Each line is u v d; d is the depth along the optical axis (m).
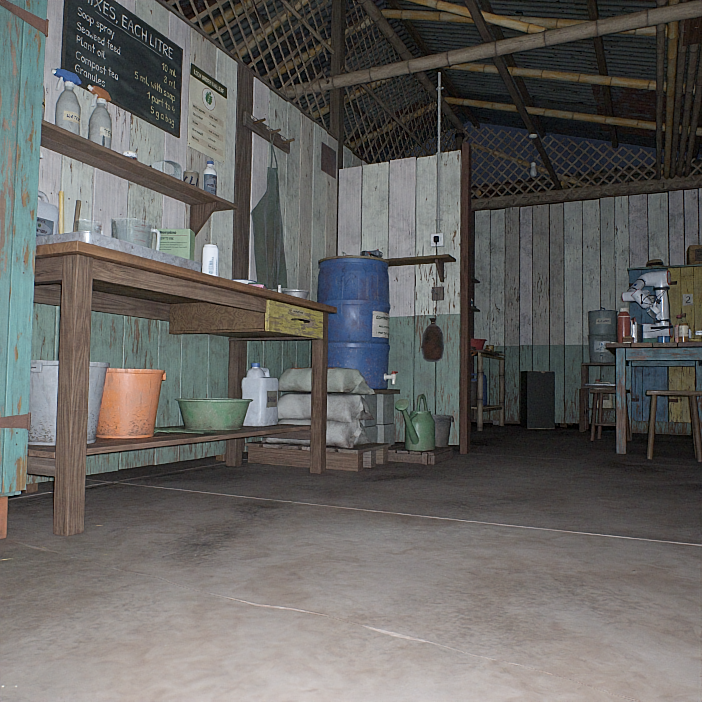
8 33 1.676
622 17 3.718
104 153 2.428
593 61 5.517
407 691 0.896
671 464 3.671
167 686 0.898
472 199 7.613
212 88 3.290
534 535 1.860
